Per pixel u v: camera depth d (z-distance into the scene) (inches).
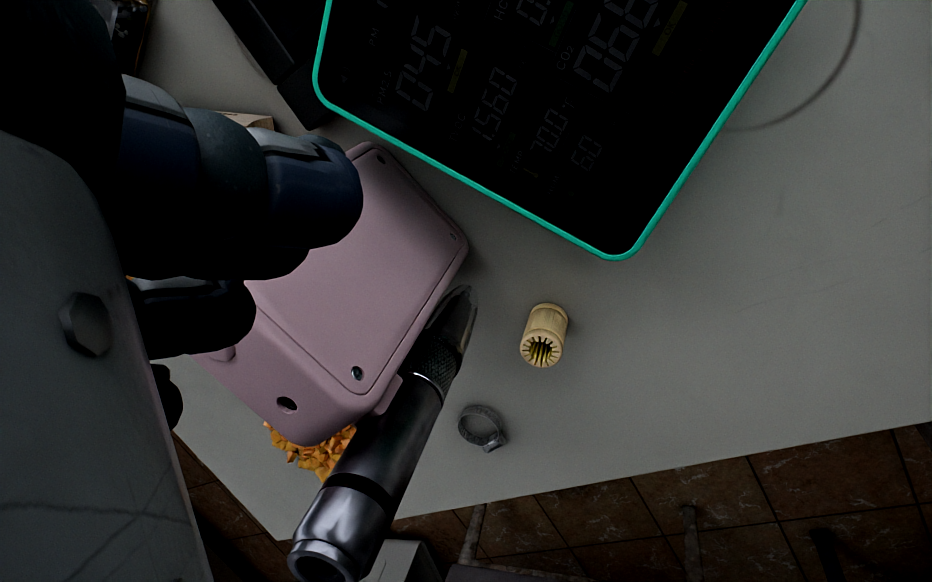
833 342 9.89
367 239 8.24
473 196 10.38
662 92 6.46
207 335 3.14
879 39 7.52
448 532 75.15
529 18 6.67
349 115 8.23
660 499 61.09
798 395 10.62
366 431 6.76
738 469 55.98
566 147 7.19
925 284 8.96
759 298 9.85
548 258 10.61
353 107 8.17
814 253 9.19
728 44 6.00
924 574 56.23
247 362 6.21
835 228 8.90
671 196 6.92
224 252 2.69
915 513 52.79
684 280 10.07
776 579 62.43
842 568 58.86
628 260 10.17
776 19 5.74
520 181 7.65
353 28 7.62
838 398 10.42
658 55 6.31
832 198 8.69
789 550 59.66
